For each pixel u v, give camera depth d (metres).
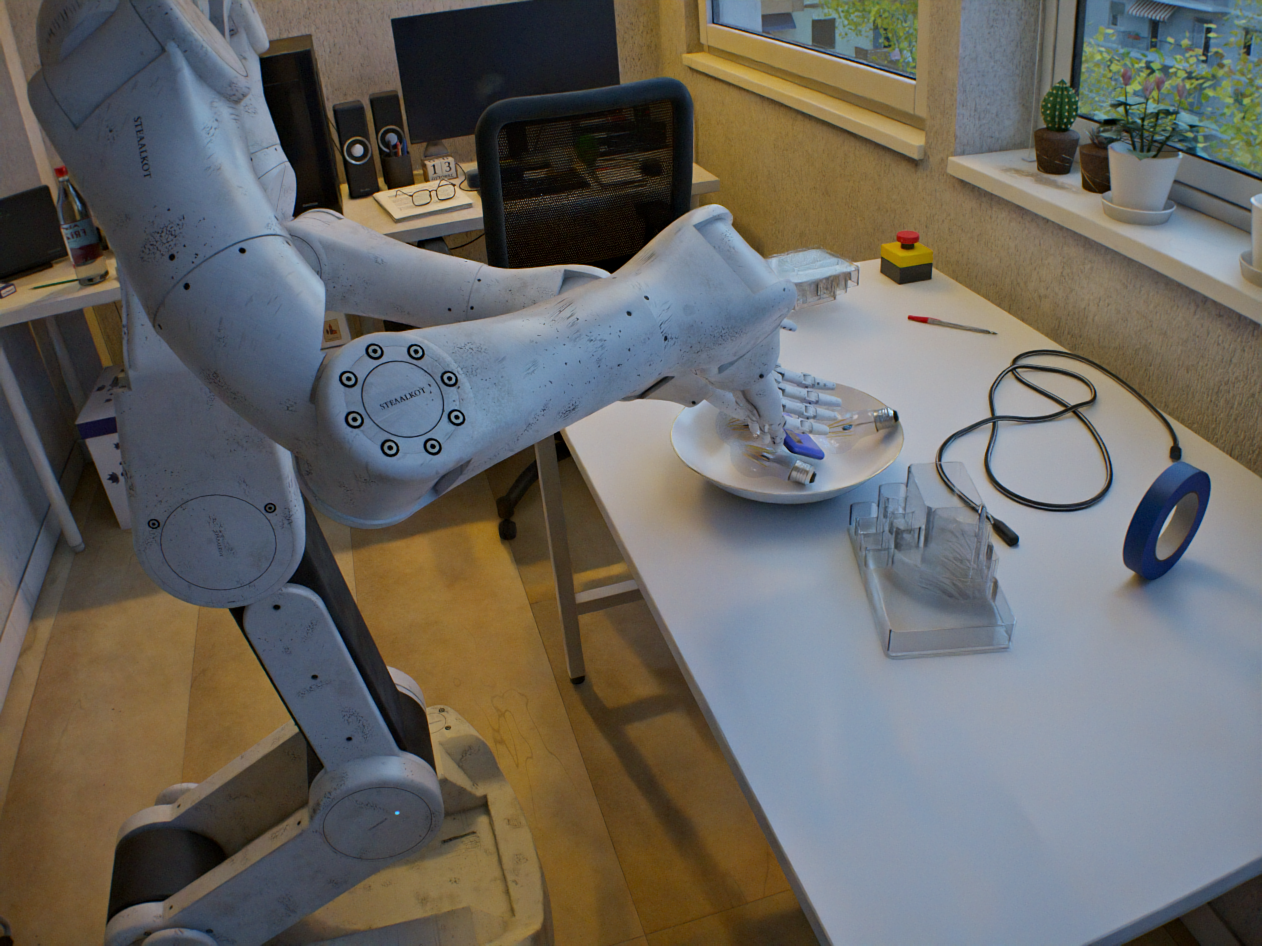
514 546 2.485
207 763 1.914
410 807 1.087
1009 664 0.878
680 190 2.106
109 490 2.622
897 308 1.584
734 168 2.706
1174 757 0.762
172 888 1.129
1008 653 0.891
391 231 2.392
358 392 0.504
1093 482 1.116
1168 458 1.146
